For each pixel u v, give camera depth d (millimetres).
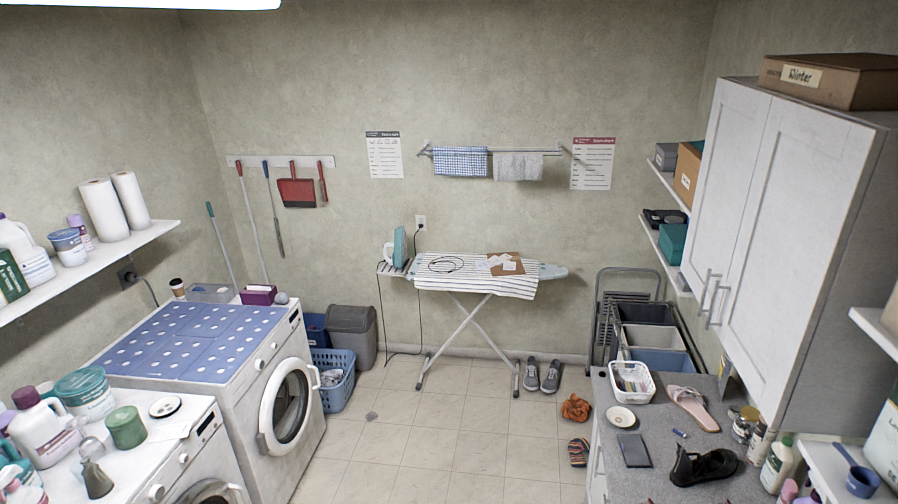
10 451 1463
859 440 1251
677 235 2175
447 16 2573
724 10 2261
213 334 2266
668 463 1625
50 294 1800
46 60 2045
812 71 1036
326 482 2650
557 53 2573
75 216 2063
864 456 1031
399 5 2585
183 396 1895
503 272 2893
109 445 1683
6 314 1671
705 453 1656
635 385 1962
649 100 2609
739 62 2073
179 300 2572
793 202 1054
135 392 1926
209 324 2345
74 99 2176
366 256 3339
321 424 2904
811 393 1043
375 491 2587
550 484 2587
